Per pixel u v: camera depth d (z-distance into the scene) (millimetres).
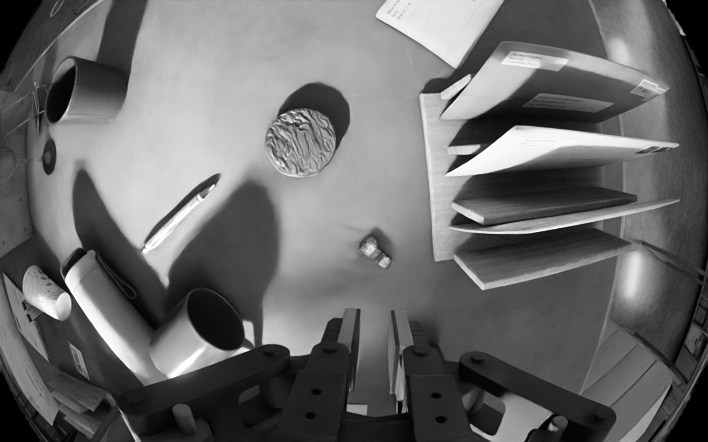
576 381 378
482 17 260
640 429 397
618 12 868
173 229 304
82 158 289
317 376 69
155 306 333
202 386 65
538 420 55
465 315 337
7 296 350
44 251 318
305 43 272
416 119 290
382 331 339
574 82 163
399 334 108
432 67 279
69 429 1731
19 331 375
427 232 315
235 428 69
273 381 83
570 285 333
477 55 274
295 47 273
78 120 216
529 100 208
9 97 172
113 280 326
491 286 232
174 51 267
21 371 301
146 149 291
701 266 1267
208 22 262
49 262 322
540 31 264
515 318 340
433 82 282
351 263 321
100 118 251
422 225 313
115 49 259
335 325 124
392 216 311
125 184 299
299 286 326
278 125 277
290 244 316
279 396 84
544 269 231
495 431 69
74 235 312
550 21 259
